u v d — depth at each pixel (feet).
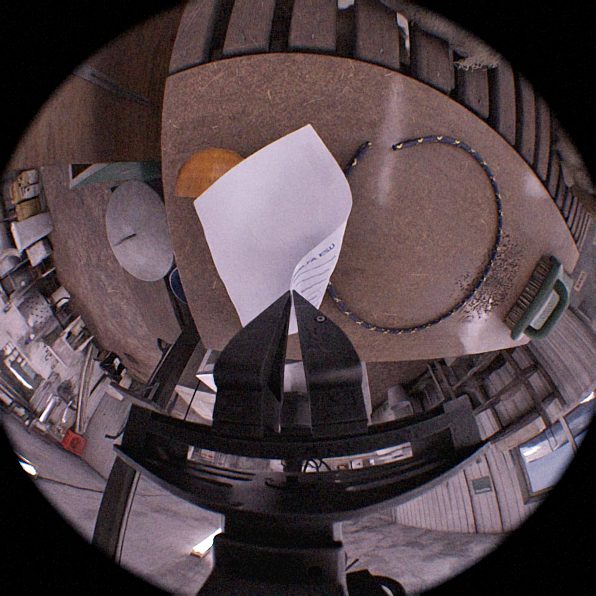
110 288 3.938
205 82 0.206
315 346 0.213
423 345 0.749
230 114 0.280
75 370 5.060
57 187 1.602
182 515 3.692
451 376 5.240
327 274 0.419
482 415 3.132
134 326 4.922
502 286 0.513
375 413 7.711
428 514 2.679
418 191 0.374
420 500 3.621
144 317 3.773
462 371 4.715
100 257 3.266
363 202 0.416
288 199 0.354
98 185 2.087
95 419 5.353
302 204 0.366
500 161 0.229
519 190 0.254
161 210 1.301
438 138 0.256
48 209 1.865
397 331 0.670
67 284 3.922
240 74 0.205
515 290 0.514
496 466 1.593
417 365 5.452
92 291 4.065
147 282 2.895
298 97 0.257
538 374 1.580
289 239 0.401
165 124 0.266
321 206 0.366
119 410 6.723
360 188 0.394
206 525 3.580
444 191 0.356
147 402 1.225
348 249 0.499
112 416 6.167
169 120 0.261
